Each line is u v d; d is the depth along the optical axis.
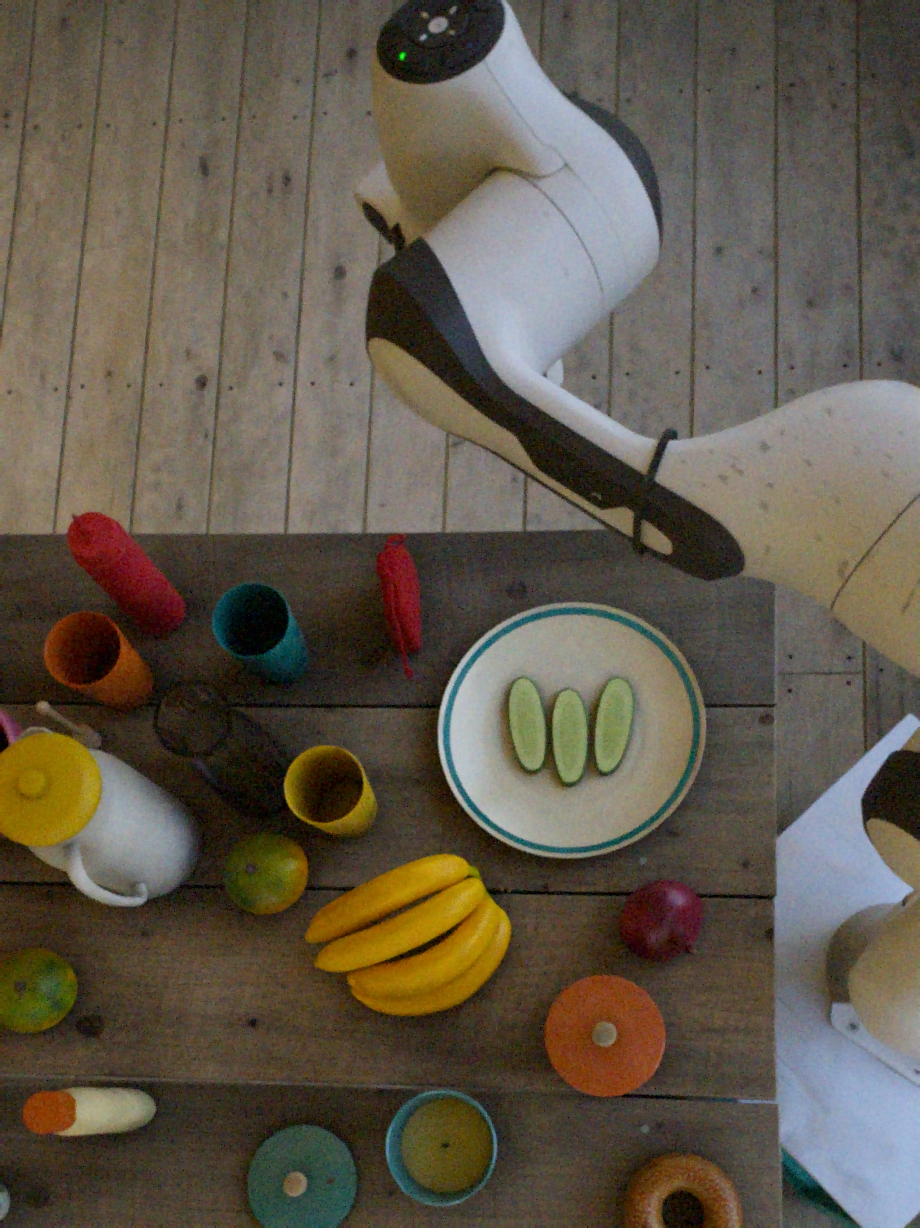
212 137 2.267
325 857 1.193
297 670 1.213
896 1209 1.256
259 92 2.274
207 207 2.239
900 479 0.584
